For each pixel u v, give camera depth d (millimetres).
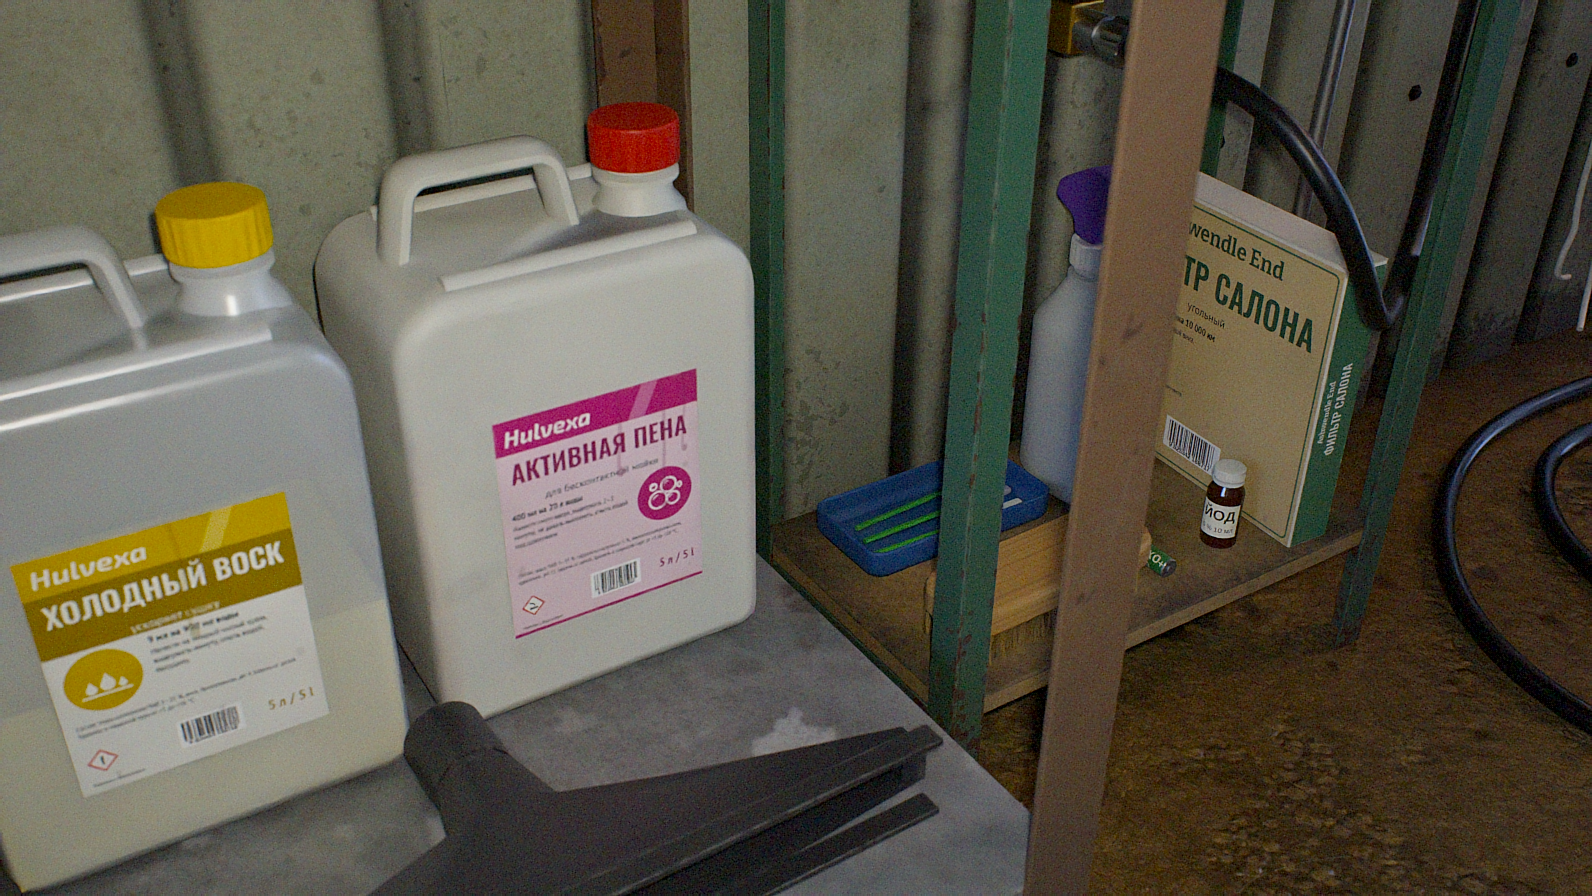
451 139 821
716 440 783
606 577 783
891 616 985
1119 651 641
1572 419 1439
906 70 974
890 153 994
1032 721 1063
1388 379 1462
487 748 714
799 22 913
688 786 695
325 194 797
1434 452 1385
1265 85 1185
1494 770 1024
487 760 706
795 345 1027
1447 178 967
